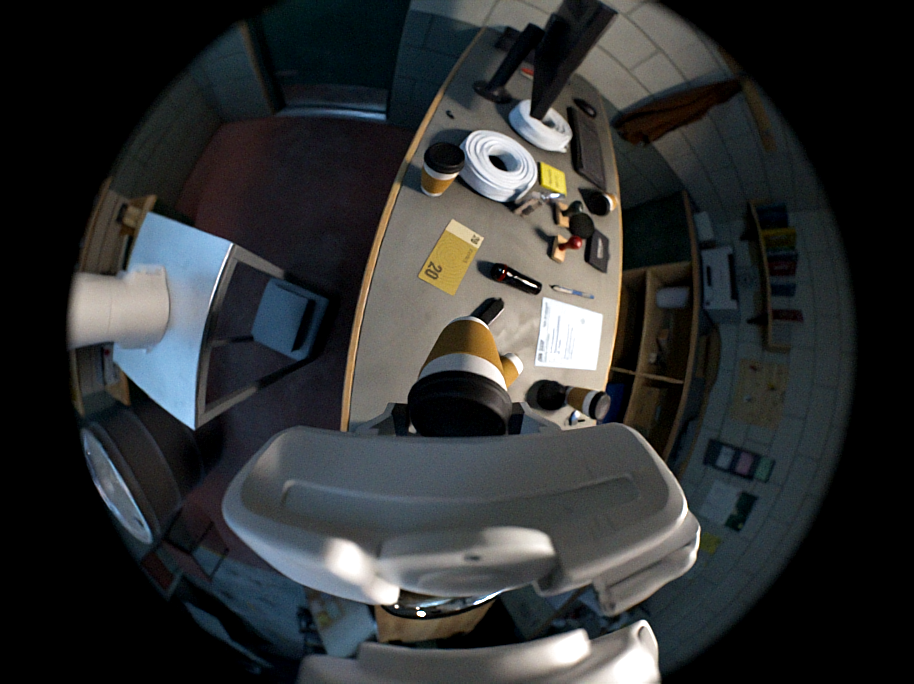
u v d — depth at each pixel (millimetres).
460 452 94
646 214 1259
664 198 1078
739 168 421
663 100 374
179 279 196
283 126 813
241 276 909
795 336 405
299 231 1012
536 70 272
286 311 840
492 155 402
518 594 1443
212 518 778
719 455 811
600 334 537
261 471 61
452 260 396
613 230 540
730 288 736
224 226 809
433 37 411
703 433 1013
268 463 67
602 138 528
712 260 844
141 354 156
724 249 747
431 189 340
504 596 1590
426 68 618
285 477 66
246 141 724
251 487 51
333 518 56
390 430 135
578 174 487
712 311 903
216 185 713
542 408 490
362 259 1158
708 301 891
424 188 346
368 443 95
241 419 955
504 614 1873
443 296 397
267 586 891
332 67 549
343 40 368
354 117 987
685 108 321
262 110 648
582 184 493
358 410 364
